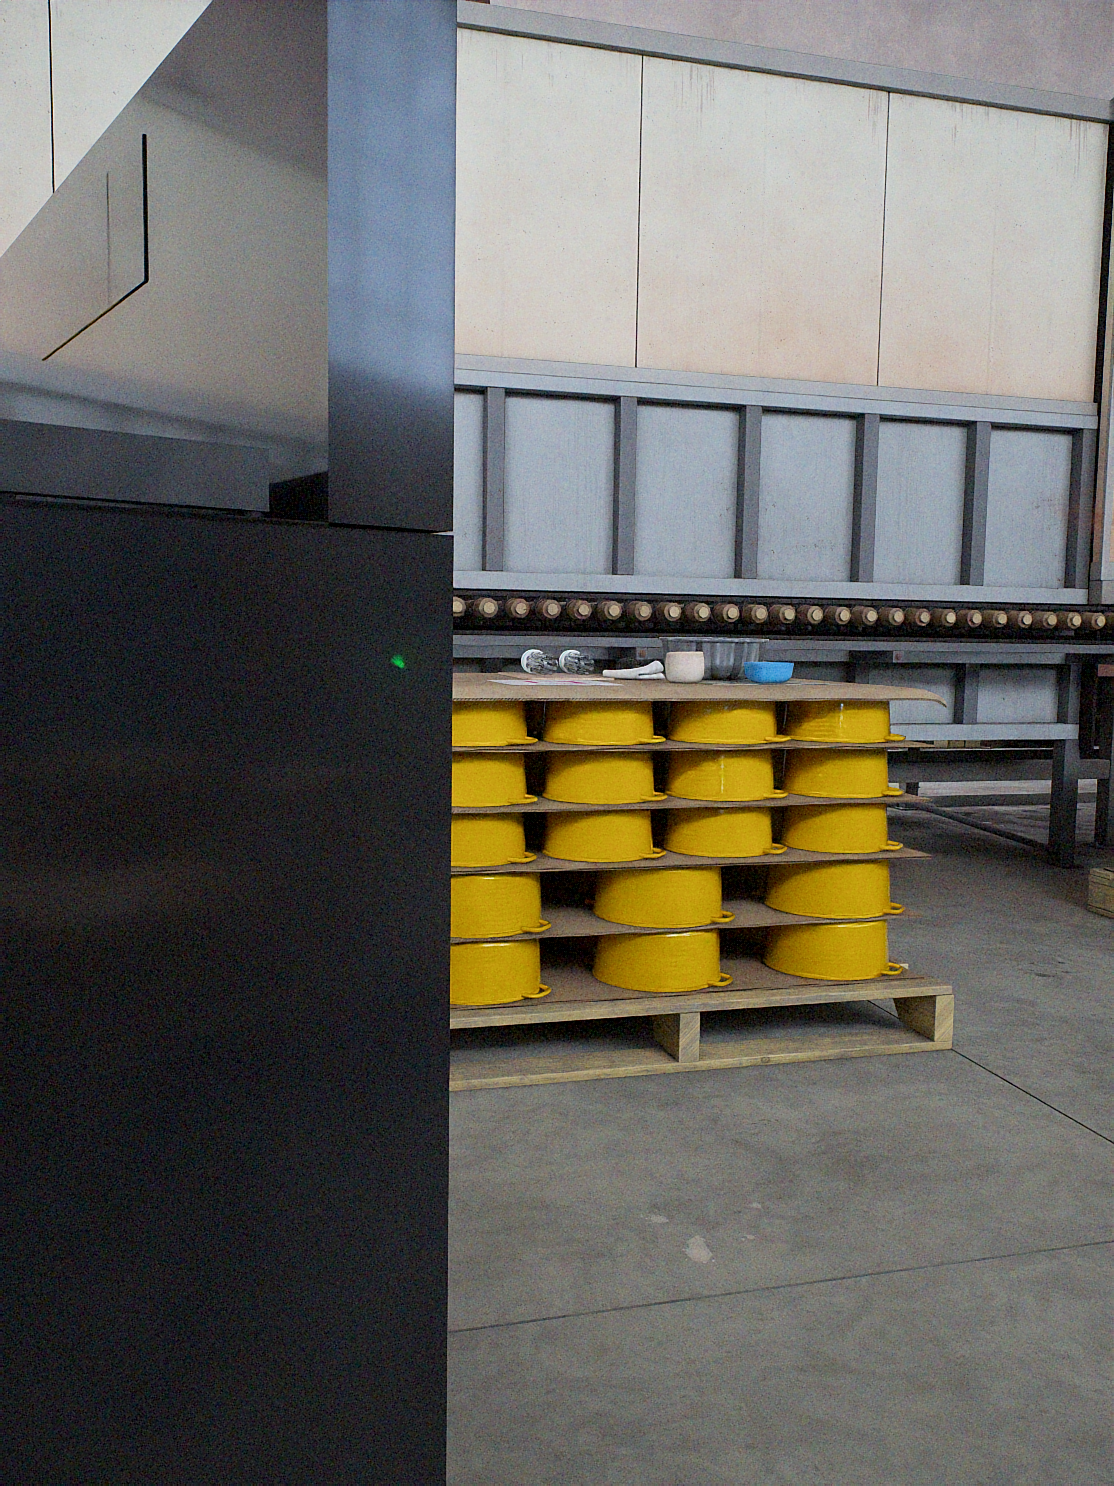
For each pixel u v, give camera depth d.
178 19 3.582
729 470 4.204
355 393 0.518
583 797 2.378
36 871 0.456
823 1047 2.473
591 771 2.374
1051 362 4.457
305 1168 0.534
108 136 0.754
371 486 0.526
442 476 0.547
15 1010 0.456
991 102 4.265
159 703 0.478
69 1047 0.469
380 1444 0.570
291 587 0.508
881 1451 1.270
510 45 3.842
